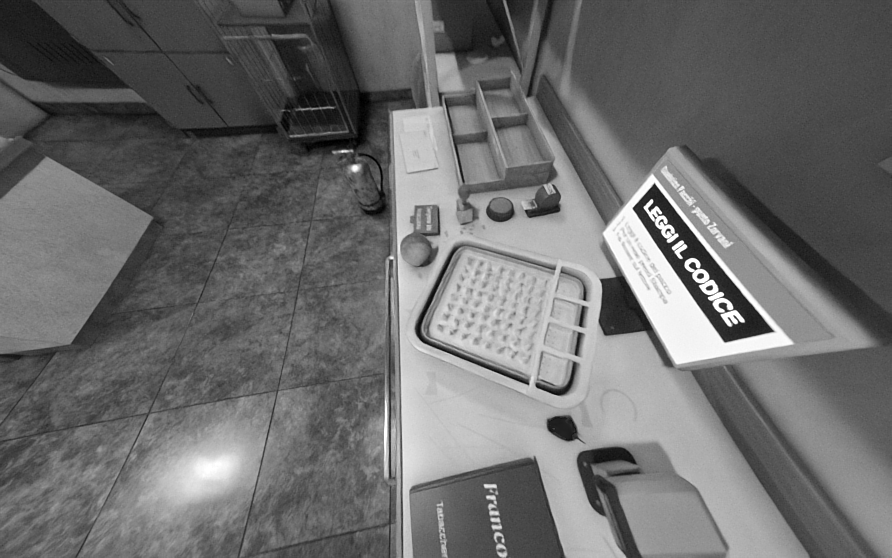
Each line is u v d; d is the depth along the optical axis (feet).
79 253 4.874
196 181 7.067
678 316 1.363
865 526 1.147
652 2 1.699
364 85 8.495
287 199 6.693
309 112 7.722
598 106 2.261
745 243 1.043
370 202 5.966
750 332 1.067
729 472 1.428
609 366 1.690
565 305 1.761
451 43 3.908
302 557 3.454
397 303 1.945
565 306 1.761
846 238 1.045
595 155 2.370
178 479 3.903
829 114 1.055
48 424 4.333
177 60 6.436
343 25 7.259
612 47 2.045
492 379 1.443
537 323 1.702
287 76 8.076
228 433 4.149
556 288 1.831
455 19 3.690
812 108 1.091
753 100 1.253
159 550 3.567
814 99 1.086
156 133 8.112
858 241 1.022
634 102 1.887
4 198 4.291
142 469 3.984
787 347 0.972
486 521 1.280
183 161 7.474
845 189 1.035
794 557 1.289
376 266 5.616
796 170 1.143
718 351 1.197
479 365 1.577
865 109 0.985
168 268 5.709
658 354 1.723
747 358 1.100
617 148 2.093
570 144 2.659
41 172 4.658
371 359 4.633
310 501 3.709
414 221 2.280
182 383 4.538
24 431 4.305
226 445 4.073
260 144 7.846
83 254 4.917
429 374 1.689
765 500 1.378
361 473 3.836
